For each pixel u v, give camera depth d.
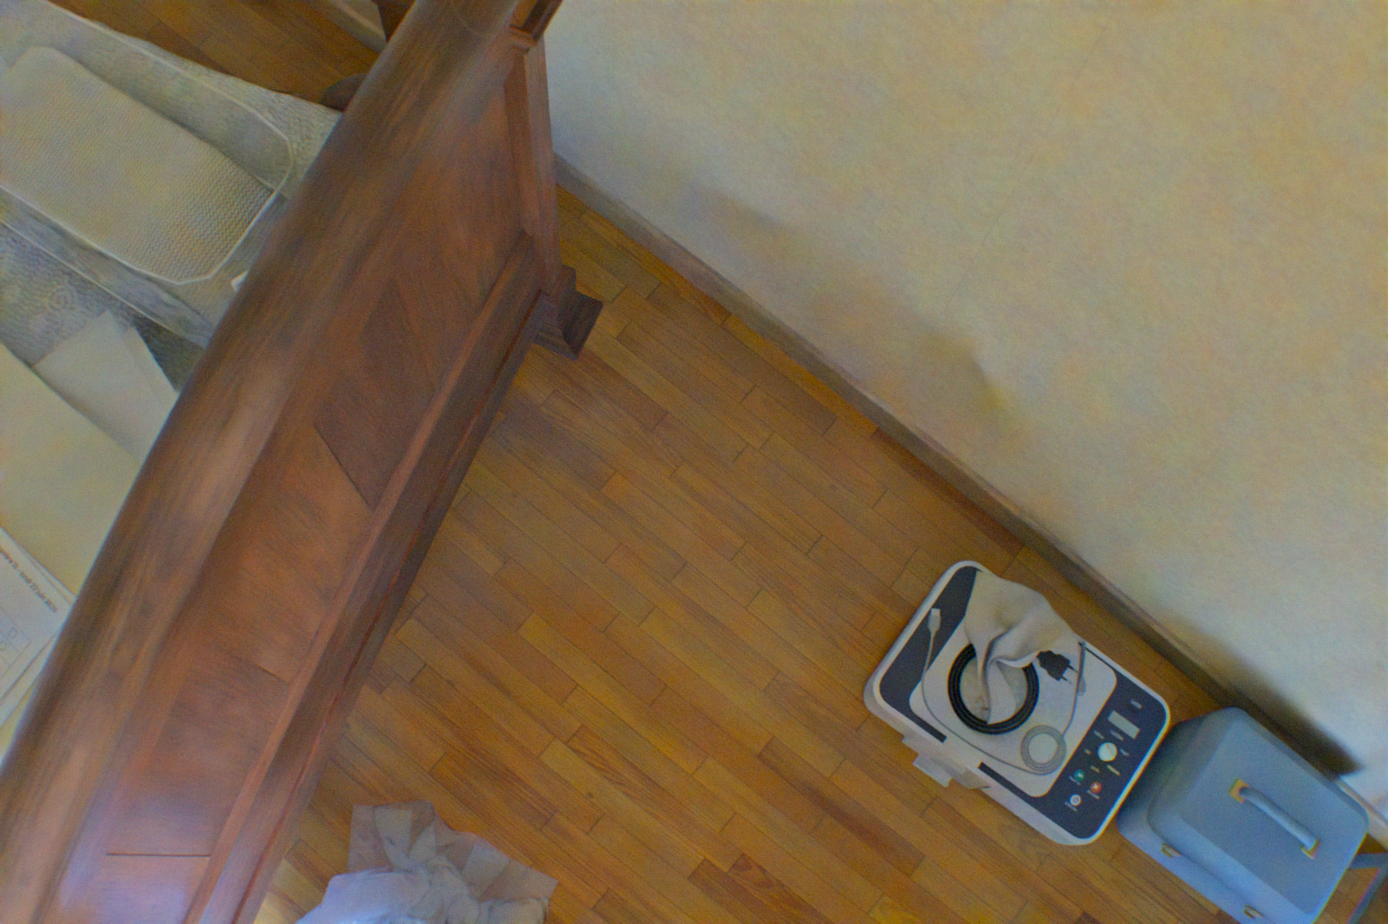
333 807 1.910
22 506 1.342
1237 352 1.280
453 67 1.142
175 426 1.036
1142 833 1.839
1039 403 1.680
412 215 1.254
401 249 1.267
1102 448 1.652
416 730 1.944
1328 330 1.142
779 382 2.100
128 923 1.297
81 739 0.973
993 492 1.986
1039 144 1.251
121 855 1.209
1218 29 0.951
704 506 2.045
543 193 1.639
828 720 1.965
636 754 1.945
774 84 1.503
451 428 1.763
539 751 1.942
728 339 2.116
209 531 1.042
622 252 2.150
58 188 1.388
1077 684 1.832
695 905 1.889
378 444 1.526
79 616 0.994
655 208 2.028
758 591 2.013
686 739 1.953
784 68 1.460
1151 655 2.002
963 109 1.293
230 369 1.046
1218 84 1.002
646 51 1.640
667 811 1.925
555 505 2.039
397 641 1.978
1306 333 1.171
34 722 0.969
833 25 1.326
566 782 1.931
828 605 2.010
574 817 1.918
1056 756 1.813
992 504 2.009
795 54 1.421
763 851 1.913
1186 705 1.982
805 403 2.092
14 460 1.354
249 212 1.417
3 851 0.938
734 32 1.467
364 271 1.196
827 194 1.632
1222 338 1.282
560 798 1.925
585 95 1.865
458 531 2.024
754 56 1.481
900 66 1.307
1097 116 1.152
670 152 1.835
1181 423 1.467
